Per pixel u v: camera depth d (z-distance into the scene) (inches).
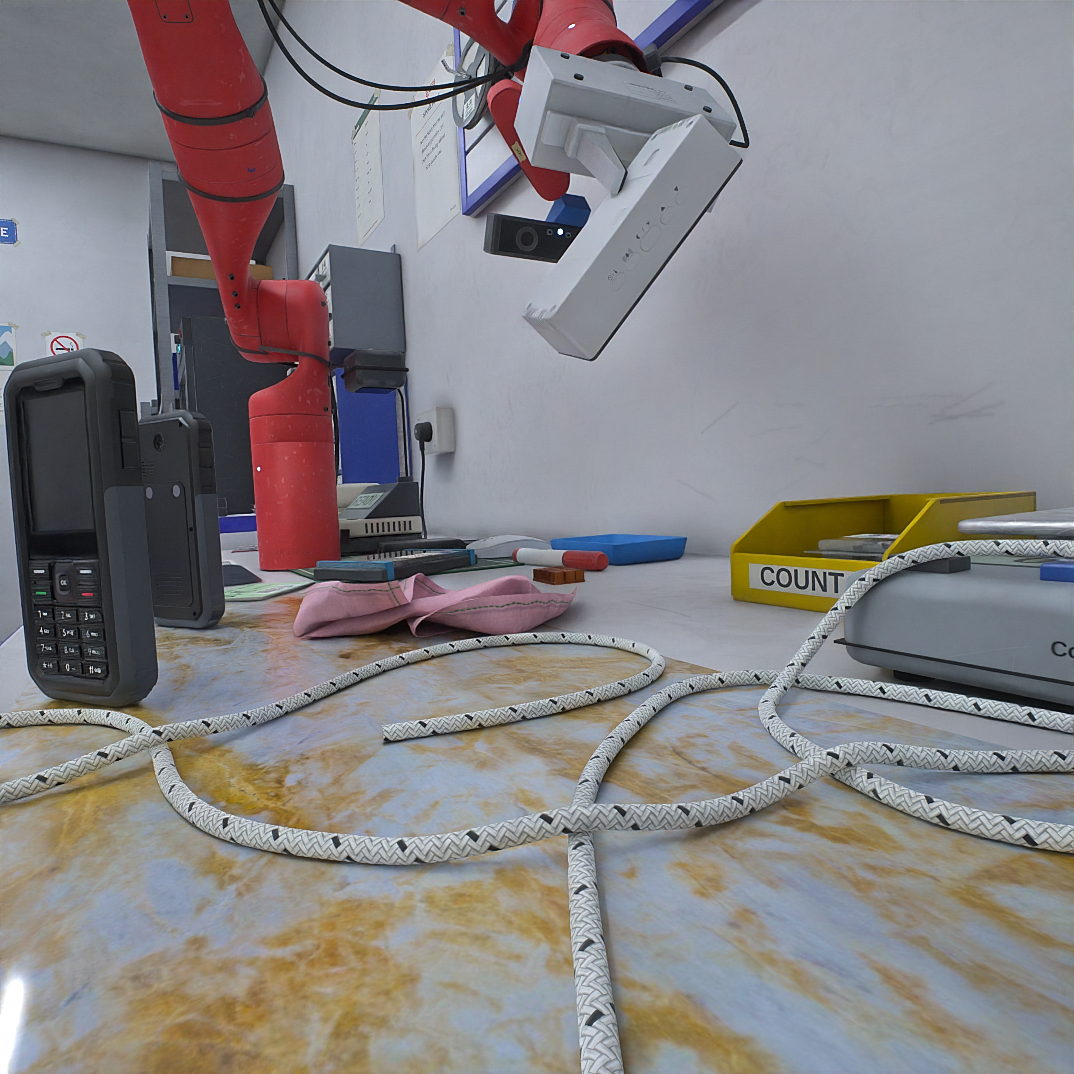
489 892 4.64
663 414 29.44
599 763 6.36
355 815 5.90
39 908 4.58
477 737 7.73
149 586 9.45
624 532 32.44
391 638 13.61
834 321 21.91
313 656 12.28
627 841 5.25
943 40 18.13
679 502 28.97
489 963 3.91
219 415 68.72
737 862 4.86
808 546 17.85
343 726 8.31
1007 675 7.53
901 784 5.95
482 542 30.13
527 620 13.21
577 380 34.91
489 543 29.78
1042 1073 2.90
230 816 5.53
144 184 125.24
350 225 67.46
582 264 14.30
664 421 29.42
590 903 4.15
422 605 13.58
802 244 22.72
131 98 106.37
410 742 7.66
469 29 21.07
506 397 41.64
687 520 28.63
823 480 22.75
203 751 7.62
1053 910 4.05
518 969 3.85
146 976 3.87
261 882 4.87
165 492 15.51
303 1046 3.33
